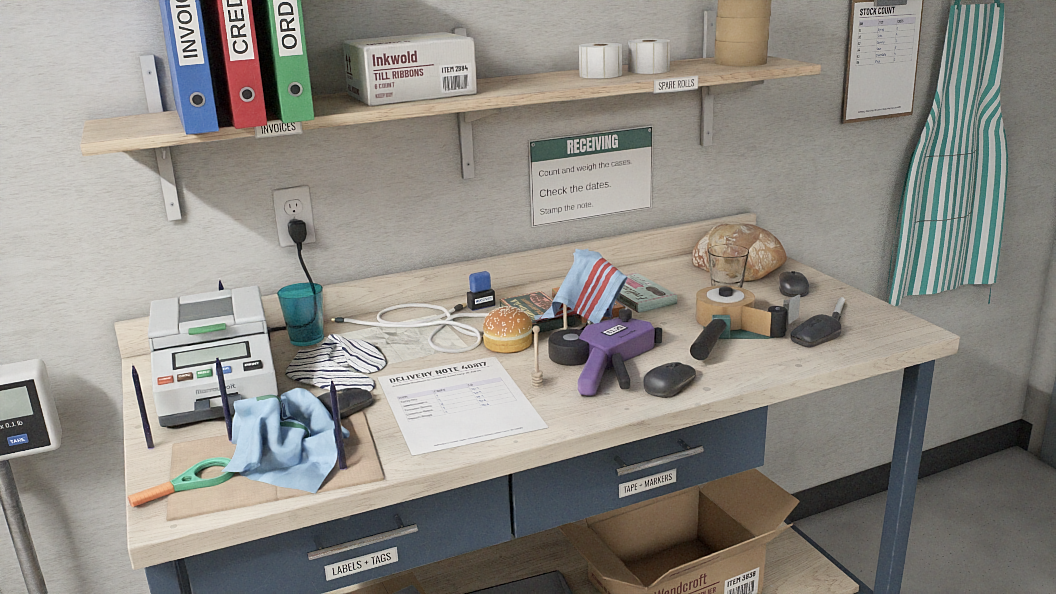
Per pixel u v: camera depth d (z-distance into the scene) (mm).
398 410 1492
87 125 1519
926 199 2434
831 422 2584
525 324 1679
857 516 2663
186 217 1703
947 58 2269
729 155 2147
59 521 1791
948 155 2432
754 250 1962
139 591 1908
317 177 1778
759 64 1883
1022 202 2613
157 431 1453
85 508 1804
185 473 1305
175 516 1225
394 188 1848
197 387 1442
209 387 1448
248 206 1743
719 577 1899
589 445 1413
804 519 2661
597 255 1696
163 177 1650
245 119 1428
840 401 2571
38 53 1516
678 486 1571
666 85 1740
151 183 1658
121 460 1802
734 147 2145
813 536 2585
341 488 1286
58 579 1828
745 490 2049
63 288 1655
